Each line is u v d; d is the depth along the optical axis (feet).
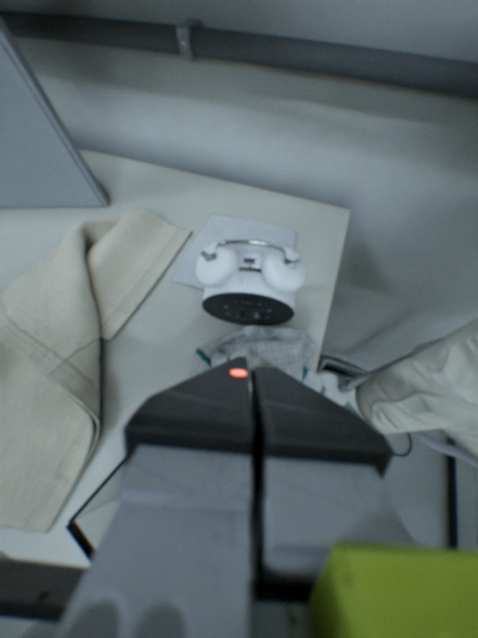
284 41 0.788
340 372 3.626
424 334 2.090
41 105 0.857
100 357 0.878
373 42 0.777
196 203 1.278
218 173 1.423
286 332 0.903
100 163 1.455
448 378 0.498
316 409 0.191
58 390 0.800
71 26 0.940
